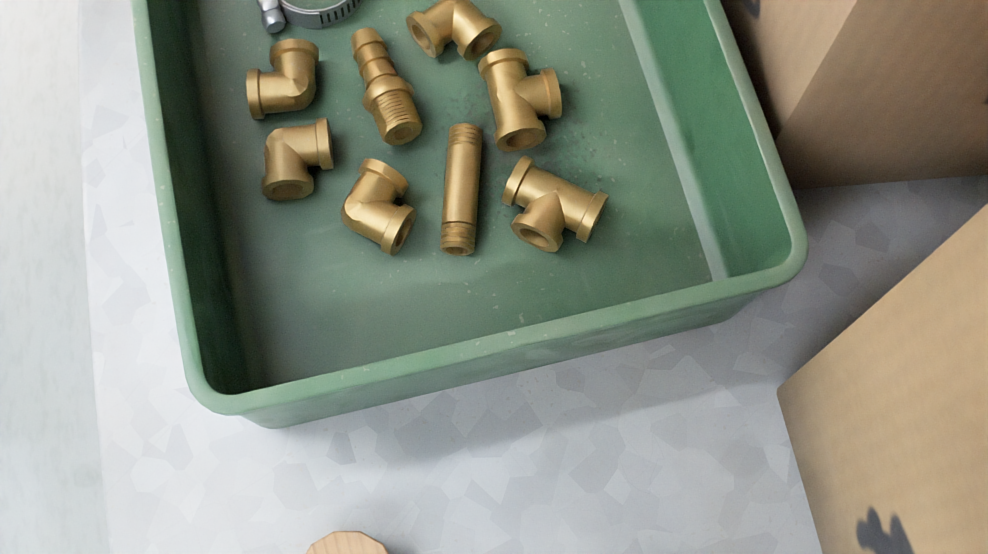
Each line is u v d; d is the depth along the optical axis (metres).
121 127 0.437
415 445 0.400
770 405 0.409
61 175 0.644
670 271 0.420
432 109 0.439
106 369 0.405
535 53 0.448
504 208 0.426
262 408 0.334
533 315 0.413
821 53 0.331
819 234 0.431
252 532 0.388
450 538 0.390
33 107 0.658
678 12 0.410
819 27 0.329
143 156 0.433
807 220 0.433
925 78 0.349
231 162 0.429
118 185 0.429
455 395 0.407
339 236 0.421
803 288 0.424
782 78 0.370
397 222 0.403
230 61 0.443
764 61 0.388
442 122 0.437
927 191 0.439
